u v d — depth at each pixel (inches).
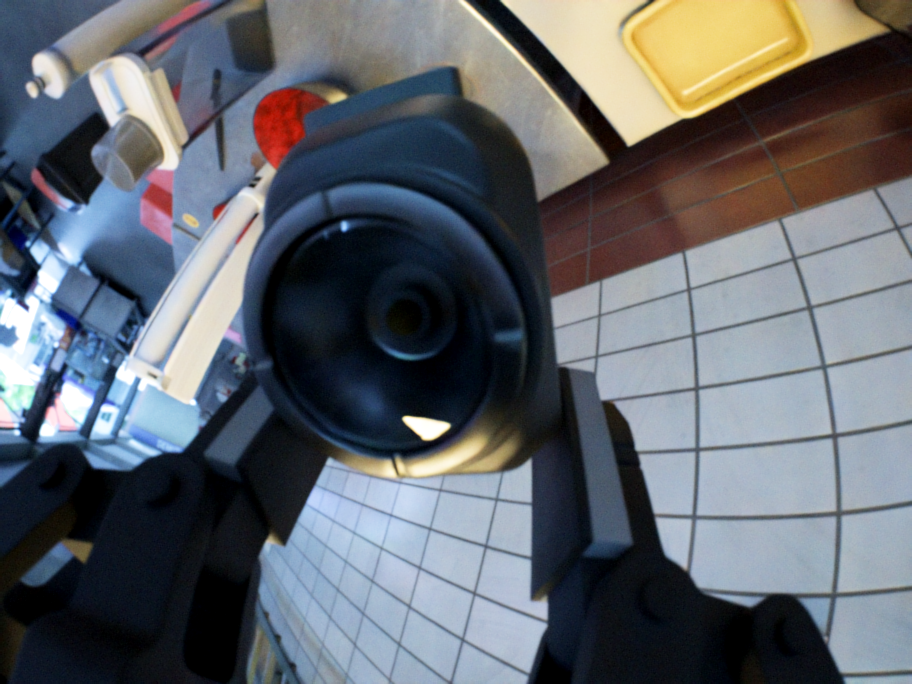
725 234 11.26
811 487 6.21
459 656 11.24
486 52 13.45
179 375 15.04
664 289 12.56
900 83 5.45
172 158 11.53
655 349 11.81
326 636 17.92
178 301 15.43
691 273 11.86
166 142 10.72
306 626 20.14
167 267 105.62
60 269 145.32
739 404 8.70
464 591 12.83
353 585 18.50
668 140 15.79
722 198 11.91
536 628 9.89
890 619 3.05
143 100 8.70
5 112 37.94
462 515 15.10
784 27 7.65
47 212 86.04
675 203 13.82
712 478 8.41
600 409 2.19
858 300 6.68
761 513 6.94
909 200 5.50
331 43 13.92
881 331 5.89
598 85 13.55
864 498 4.98
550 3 10.78
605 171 18.91
